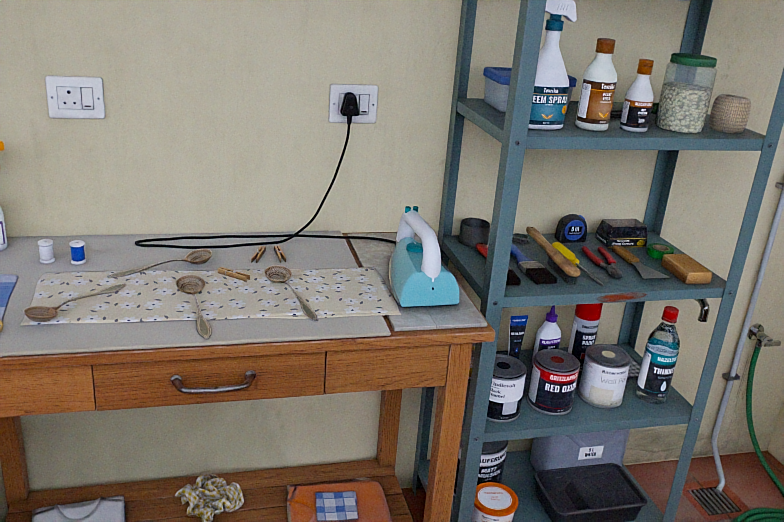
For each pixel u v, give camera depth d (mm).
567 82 1493
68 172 1629
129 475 1961
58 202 1648
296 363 1379
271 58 1634
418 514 2098
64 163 1619
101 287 1447
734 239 2119
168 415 1918
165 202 1703
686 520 2154
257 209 1760
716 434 2375
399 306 1468
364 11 1641
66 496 1858
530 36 1375
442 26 1693
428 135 1787
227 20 1583
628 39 1810
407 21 1671
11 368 1223
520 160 1468
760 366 2336
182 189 1701
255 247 1684
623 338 2158
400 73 1713
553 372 1763
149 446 1941
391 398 1970
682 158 1976
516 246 1826
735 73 1914
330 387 1418
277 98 1671
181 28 1568
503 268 1555
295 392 1402
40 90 1552
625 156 1933
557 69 1477
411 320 1418
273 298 1456
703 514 2182
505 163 1468
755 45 1896
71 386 1295
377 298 1488
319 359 1387
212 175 1704
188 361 1326
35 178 1617
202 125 1656
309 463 2080
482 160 1845
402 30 1676
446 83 1747
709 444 2418
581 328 1962
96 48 1546
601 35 1790
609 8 1768
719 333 1763
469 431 1707
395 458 2051
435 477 1561
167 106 1623
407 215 1549
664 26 1818
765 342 2195
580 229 1894
